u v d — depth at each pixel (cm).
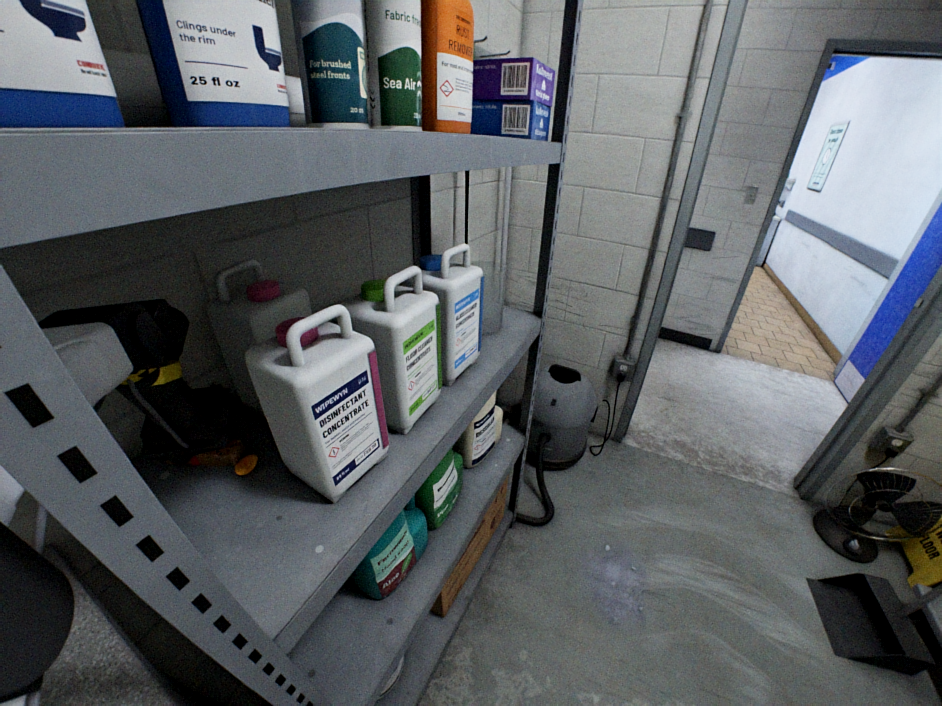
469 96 51.3
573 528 145.4
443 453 58.9
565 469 173.3
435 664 94.0
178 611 21.5
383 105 40.0
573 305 167.0
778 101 193.5
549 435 158.0
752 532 142.8
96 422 15.6
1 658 14.2
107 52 24.1
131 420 47.6
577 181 141.1
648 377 244.3
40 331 13.0
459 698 94.2
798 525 145.2
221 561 37.4
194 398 41.5
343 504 45.6
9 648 14.7
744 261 242.0
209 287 54.0
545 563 132.0
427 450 54.9
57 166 12.4
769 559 132.0
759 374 253.4
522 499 157.5
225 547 38.8
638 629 111.4
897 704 90.3
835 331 284.4
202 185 17.6
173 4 19.5
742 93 199.5
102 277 40.7
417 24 37.3
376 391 45.5
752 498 158.2
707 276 258.0
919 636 97.1
